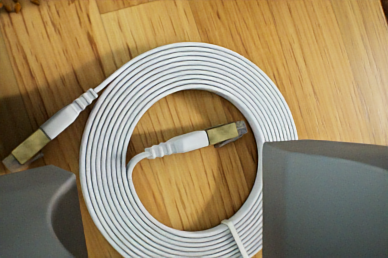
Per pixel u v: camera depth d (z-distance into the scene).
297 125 0.219
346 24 0.234
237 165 0.206
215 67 0.195
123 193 0.177
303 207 0.078
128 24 0.186
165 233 0.184
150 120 0.189
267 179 0.102
